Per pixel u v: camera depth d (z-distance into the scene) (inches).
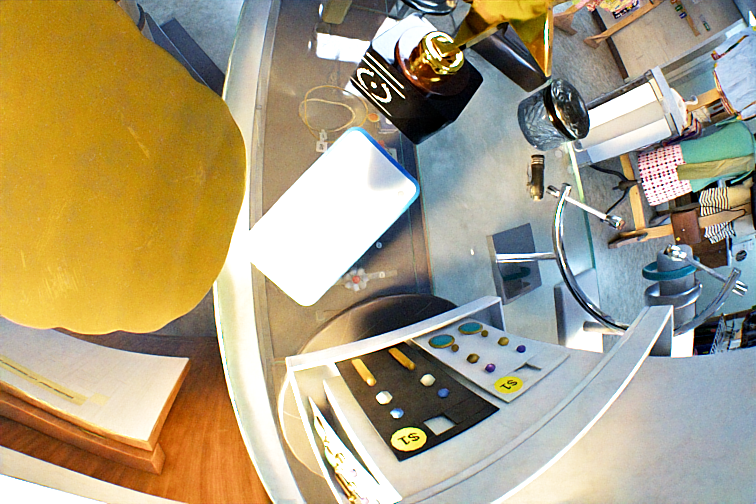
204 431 9.82
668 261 8.32
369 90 10.62
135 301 2.24
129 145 2.27
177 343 24.21
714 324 59.87
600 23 150.72
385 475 2.35
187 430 9.16
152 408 8.15
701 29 93.56
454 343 6.39
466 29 8.20
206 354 23.11
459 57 9.52
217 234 3.75
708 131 124.73
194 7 43.05
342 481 4.01
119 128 2.13
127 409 6.56
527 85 15.77
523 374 4.60
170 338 25.19
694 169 52.80
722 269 102.21
